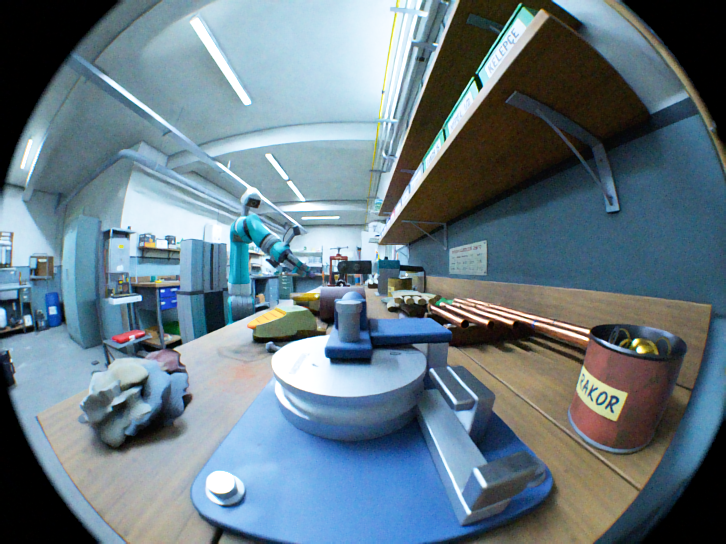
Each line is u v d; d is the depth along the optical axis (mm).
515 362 220
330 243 7813
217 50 677
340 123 2047
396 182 966
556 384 150
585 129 145
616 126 103
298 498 59
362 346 147
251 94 1359
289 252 559
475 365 228
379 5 576
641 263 127
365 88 1493
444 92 362
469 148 288
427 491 66
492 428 105
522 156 274
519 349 261
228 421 115
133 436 57
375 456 93
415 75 586
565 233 275
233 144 1984
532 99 140
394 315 541
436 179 431
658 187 78
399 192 1102
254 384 176
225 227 3891
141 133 1186
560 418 102
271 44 828
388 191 1093
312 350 168
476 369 217
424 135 564
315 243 7784
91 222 1156
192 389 141
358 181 3876
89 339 1123
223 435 99
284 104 1620
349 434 106
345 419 110
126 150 1014
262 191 4072
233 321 711
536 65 92
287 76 1233
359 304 158
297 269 550
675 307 64
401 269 1025
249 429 102
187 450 73
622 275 162
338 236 7816
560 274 293
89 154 805
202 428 98
